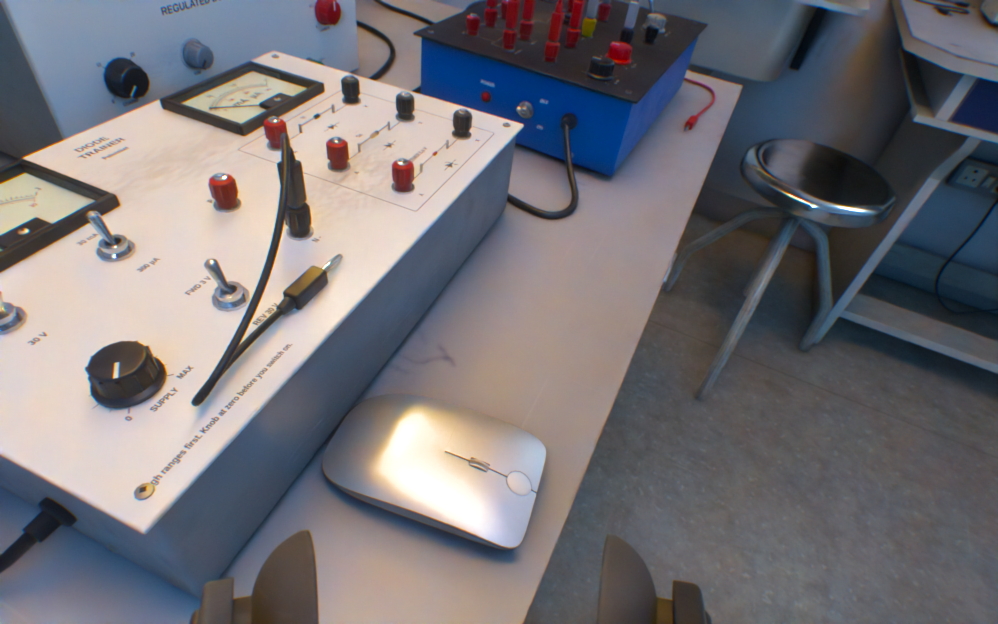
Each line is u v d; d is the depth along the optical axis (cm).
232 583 12.6
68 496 19.7
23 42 33.0
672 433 121.6
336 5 53.5
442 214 31.3
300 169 25.9
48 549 23.6
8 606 21.9
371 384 31.7
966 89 99.6
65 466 18.2
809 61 149.8
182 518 19.1
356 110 38.9
